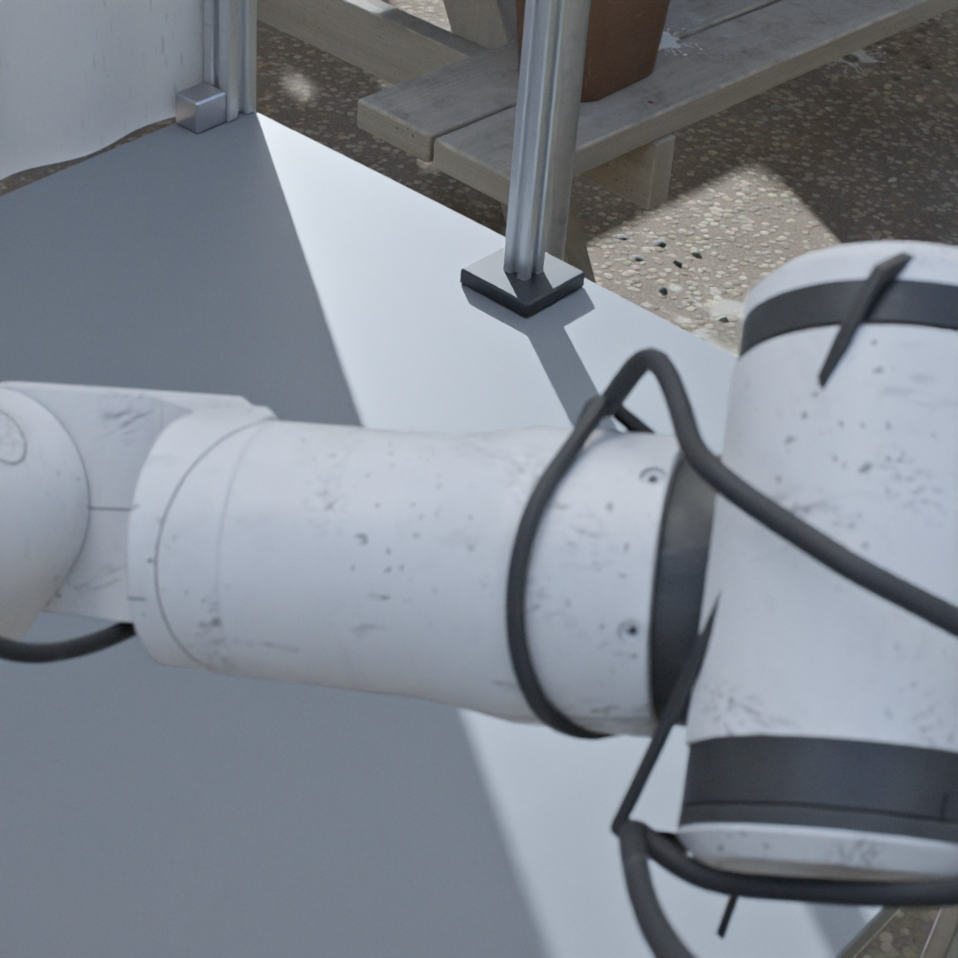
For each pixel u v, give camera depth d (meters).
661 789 0.872
